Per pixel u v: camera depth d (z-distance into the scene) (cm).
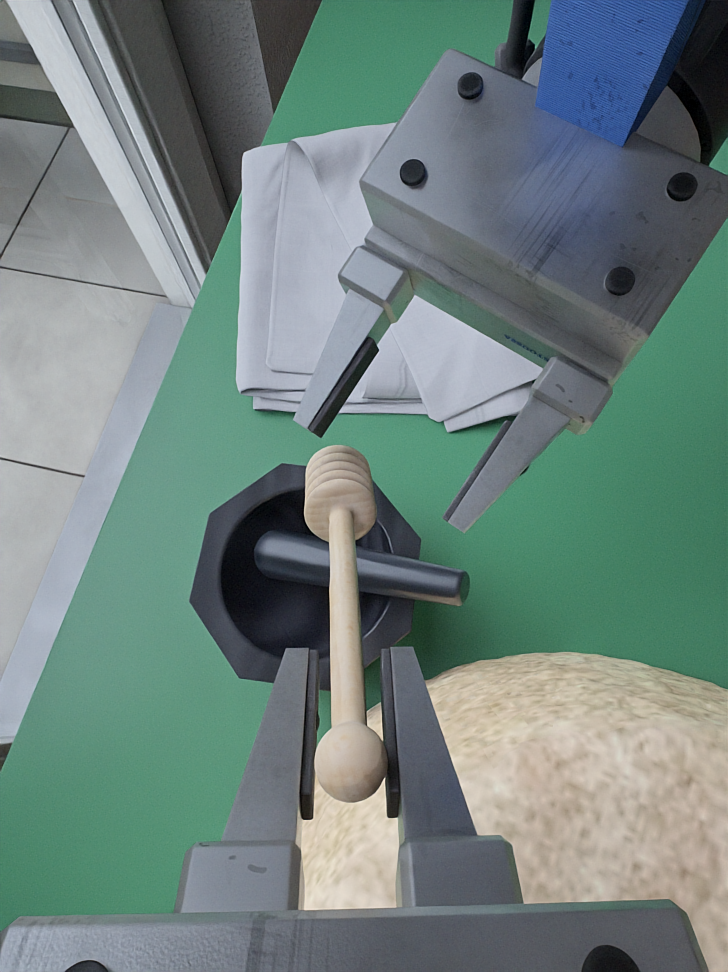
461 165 14.6
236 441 36.0
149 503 34.9
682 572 32.6
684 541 33.2
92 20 56.1
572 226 14.0
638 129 14.4
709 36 13.9
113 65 60.0
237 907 8.8
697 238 13.5
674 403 36.0
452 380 35.0
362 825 20.2
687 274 13.5
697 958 6.7
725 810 18.4
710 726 20.0
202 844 9.5
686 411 35.8
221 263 40.5
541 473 34.8
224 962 6.6
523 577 32.8
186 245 83.6
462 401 35.0
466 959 6.6
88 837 29.2
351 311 17.1
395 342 36.4
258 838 9.7
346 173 40.0
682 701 22.3
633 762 19.0
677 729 19.8
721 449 34.9
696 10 11.9
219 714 30.9
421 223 14.9
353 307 17.1
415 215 14.8
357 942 6.8
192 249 84.1
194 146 76.2
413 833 9.8
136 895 28.3
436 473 35.0
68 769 30.2
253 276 37.7
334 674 12.0
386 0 48.9
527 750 19.7
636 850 18.1
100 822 29.4
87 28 56.9
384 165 15.0
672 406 35.9
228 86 75.2
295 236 39.4
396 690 12.1
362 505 17.4
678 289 13.5
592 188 14.0
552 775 19.0
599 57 12.5
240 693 31.2
